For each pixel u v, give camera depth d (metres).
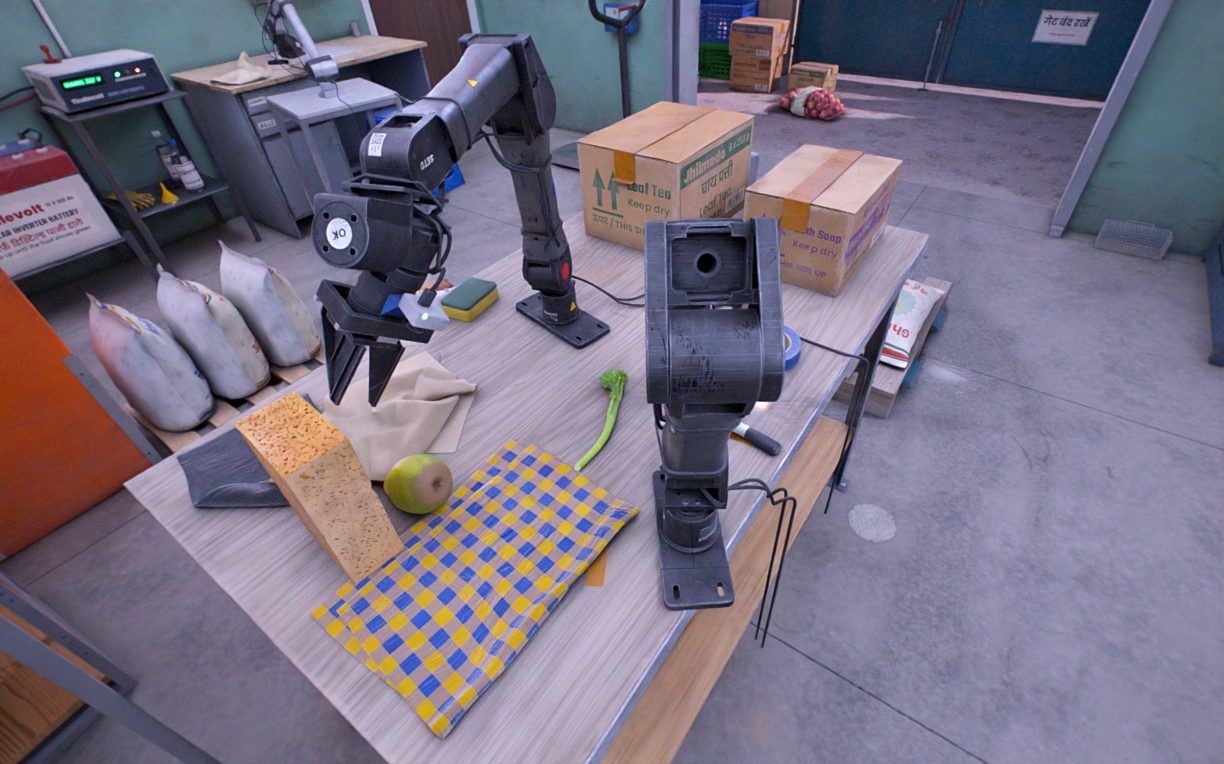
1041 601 1.432
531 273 0.933
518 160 0.802
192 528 0.722
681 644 1.168
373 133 0.559
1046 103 4.438
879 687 1.295
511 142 0.779
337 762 1.222
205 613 1.492
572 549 0.675
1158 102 2.449
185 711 1.311
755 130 4.213
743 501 0.722
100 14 2.641
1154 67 2.399
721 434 0.464
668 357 0.374
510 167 0.798
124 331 1.665
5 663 1.152
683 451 0.508
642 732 1.049
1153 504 1.636
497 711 0.547
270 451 0.562
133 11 2.727
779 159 3.759
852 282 1.101
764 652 1.363
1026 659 1.329
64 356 1.586
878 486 1.720
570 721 0.538
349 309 0.566
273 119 2.811
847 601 1.451
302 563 0.678
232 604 1.508
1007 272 2.604
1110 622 1.386
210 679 1.364
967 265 2.663
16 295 1.466
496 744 0.526
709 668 1.130
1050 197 3.177
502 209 3.327
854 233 1.006
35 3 2.458
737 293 0.391
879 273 1.123
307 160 3.006
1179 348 2.154
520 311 1.061
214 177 3.226
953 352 2.186
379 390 0.635
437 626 0.611
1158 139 2.512
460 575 0.656
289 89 2.823
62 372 1.595
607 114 4.095
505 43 0.681
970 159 3.637
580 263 1.197
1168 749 1.184
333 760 1.225
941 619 1.407
